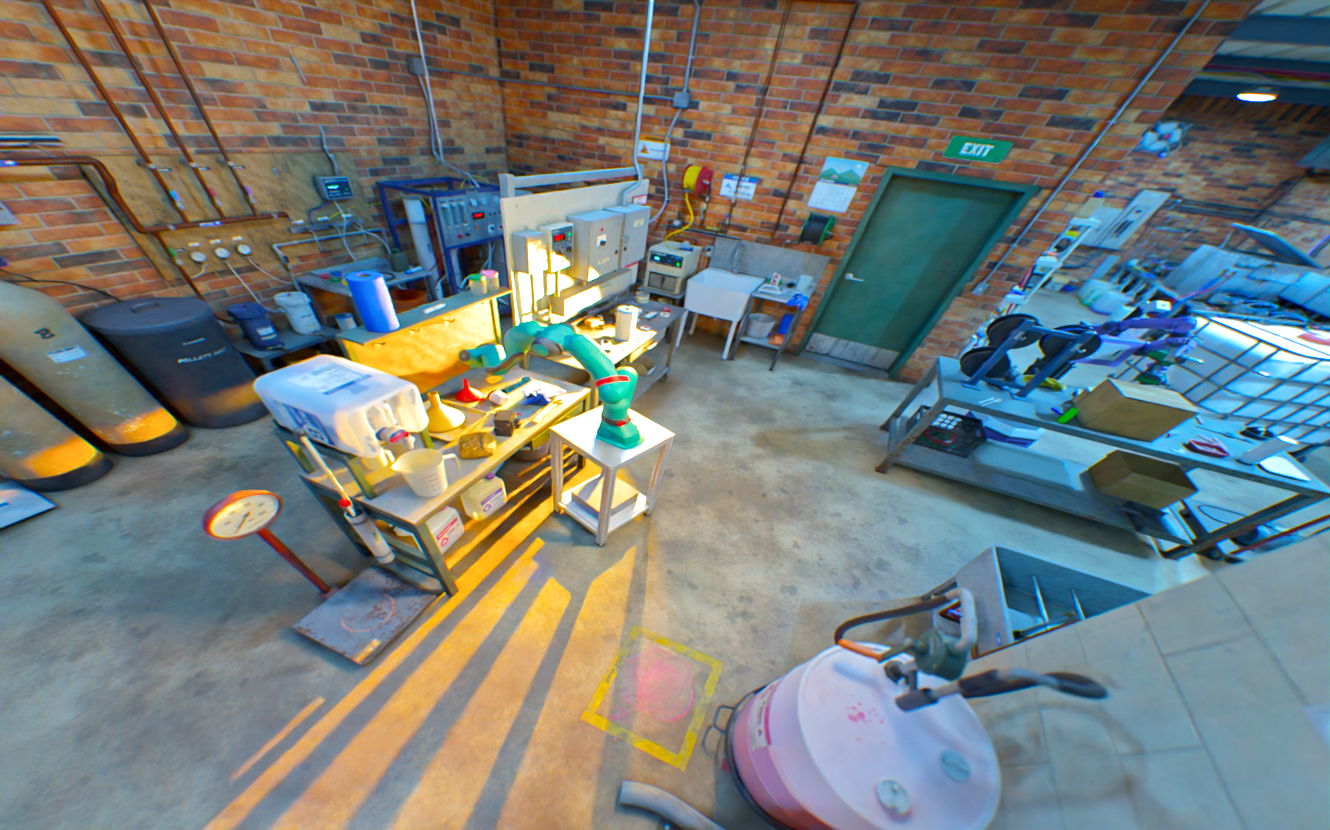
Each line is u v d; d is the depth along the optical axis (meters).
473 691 1.723
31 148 1.970
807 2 2.846
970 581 1.914
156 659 1.703
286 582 2.010
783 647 1.995
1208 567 2.677
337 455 1.396
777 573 2.323
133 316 2.273
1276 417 3.404
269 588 1.979
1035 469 3.045
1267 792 0.728
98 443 2.592
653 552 2.353
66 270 2.219
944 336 3.907
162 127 2.281
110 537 2.105
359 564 2.121
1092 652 1.135
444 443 1.865
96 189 2.181
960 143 3.018
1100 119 2.706
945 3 2.631
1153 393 2.312
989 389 2.702
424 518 1.552
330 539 2.218
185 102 2.311
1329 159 5.484
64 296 2.252
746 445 3.217
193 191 2.477
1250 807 0.738
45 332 1.975
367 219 3.399
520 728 1.638
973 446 3.199
